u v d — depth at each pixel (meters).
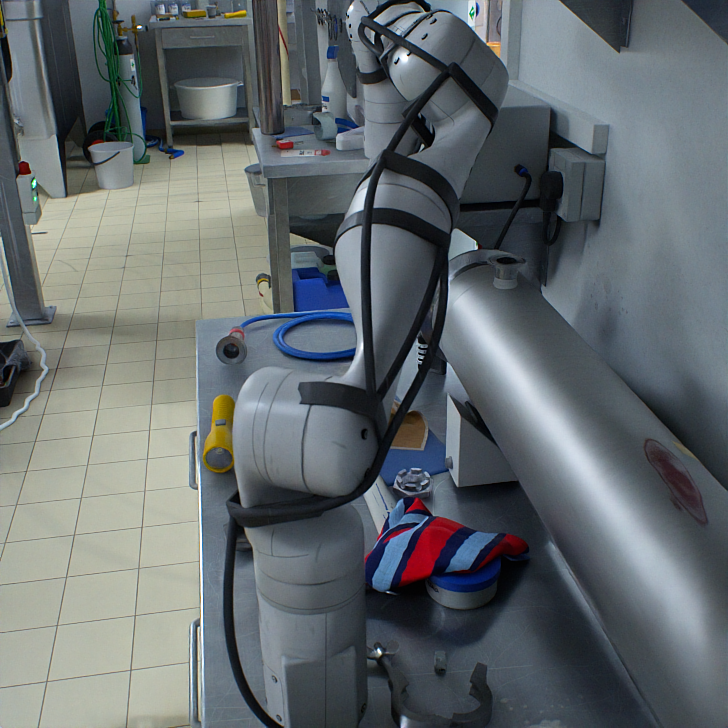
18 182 3.552
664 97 1.064
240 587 0.979
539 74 1.453
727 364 0.981
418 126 0.927
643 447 0.819
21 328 3.762
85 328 3.750
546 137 1.338
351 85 3.219
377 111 1.216
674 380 1.102
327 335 1.566
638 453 0.811
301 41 4.150
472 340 1.120
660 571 0.696
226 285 4.162
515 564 1.005
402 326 0.731
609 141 1.221
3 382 3.270
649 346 1.159
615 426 0.855
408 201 0.773
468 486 1.144
